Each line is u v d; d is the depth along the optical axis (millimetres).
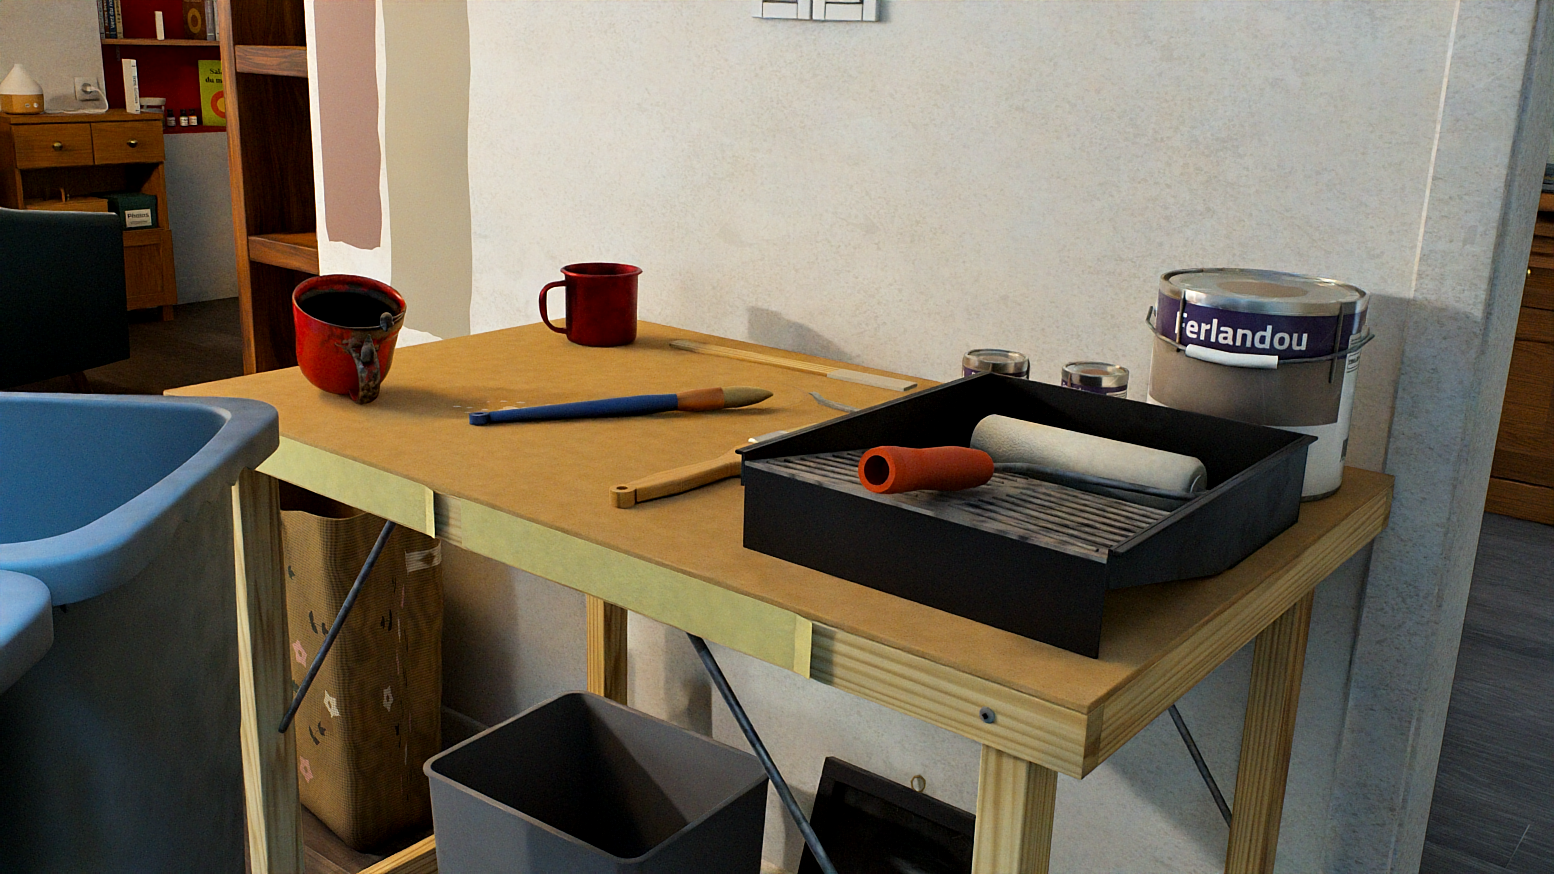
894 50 1422
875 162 1463
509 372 1419
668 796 1638
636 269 1570
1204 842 1380
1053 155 1336
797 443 992
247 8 2378
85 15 4974
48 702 641
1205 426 1081
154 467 847
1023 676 785
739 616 901
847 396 1371
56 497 854
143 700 702
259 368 2530
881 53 1432
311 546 1811
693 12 1574
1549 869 1989
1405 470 1180
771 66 1521
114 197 4950
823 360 1516
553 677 1961
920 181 1433
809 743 1683
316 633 1855
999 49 1349
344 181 2036
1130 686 796
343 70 1986
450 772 1549
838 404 1324
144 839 716
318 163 2066
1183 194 1265
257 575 1339
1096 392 1240
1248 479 928
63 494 853
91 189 5068
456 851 1511
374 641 1858
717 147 1590
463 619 2065
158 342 4817
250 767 1397
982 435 1110
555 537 999
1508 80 1076
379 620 1857
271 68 2319
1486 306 1123
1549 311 3351
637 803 1670
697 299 1655
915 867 1571
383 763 1912
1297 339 1057
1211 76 1228
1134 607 886
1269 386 1068
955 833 1548
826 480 915
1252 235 1233
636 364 1470
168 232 5059
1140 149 1282
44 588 568
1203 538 900
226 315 5277
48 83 4921
